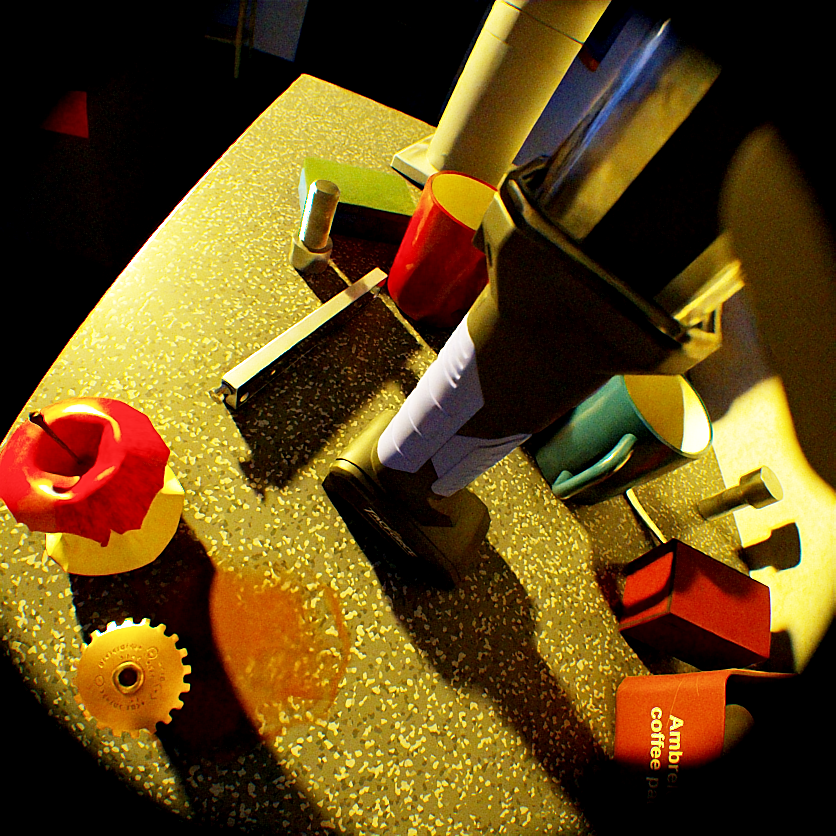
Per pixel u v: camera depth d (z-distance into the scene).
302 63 2.673
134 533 0.162
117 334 0.227
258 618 0.183
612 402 0.232
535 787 0.184
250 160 0.358
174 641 0.122
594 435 0.245
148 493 0.136
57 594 0.156
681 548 0.236
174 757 0.143
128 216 1.151
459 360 0.130
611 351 0.092
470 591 0.228
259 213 0.325
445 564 0.204
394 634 0.202
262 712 0.164
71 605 0.157
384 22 4.128
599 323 0.089
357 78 2.845
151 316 0.242
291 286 0.296
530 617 0.233
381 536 0.226
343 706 0.177
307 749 0.163
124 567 0.163
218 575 0.186
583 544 0.274
